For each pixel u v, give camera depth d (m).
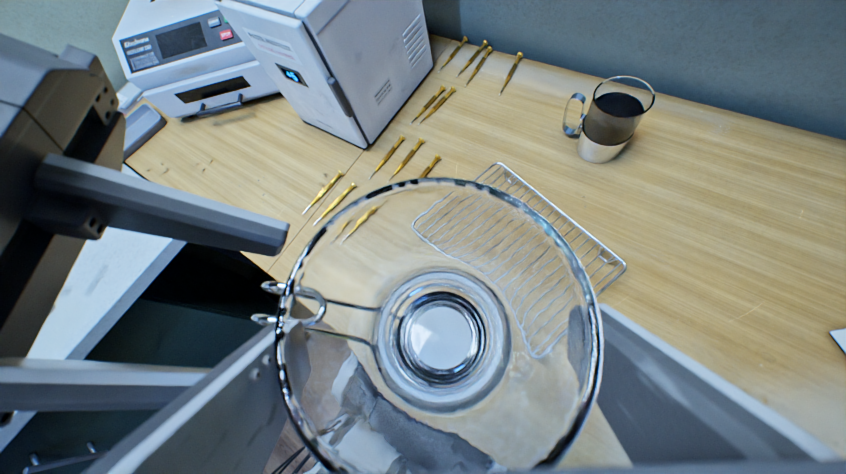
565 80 0.576
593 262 0.443
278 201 0.599
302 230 0.562
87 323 0.577
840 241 0.394
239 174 0.648
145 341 0.697
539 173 0.513
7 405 0.065
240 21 0.446
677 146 0.484
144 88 0.665
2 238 0.074
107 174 0.083
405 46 0.550
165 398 0.079
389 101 0.584
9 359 0.080
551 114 0.553
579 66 0.587
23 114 0.070
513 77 0.603
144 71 0.634
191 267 1.056
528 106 0.570
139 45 0.623
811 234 0.403
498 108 0.582
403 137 0.587
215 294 0.954
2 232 0.073
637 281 0.422
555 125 0.543
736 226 0.424
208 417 0.056
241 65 0.634
